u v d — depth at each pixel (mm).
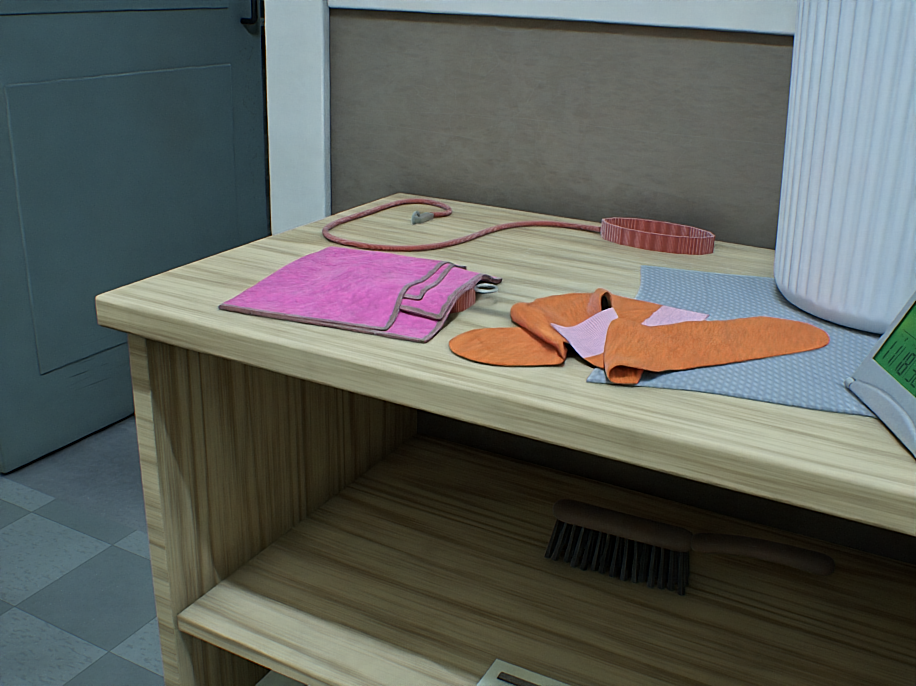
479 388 642
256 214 2572
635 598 958
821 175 747
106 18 2010
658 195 1053
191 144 2303
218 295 802
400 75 1155
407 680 835
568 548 1003
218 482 926
